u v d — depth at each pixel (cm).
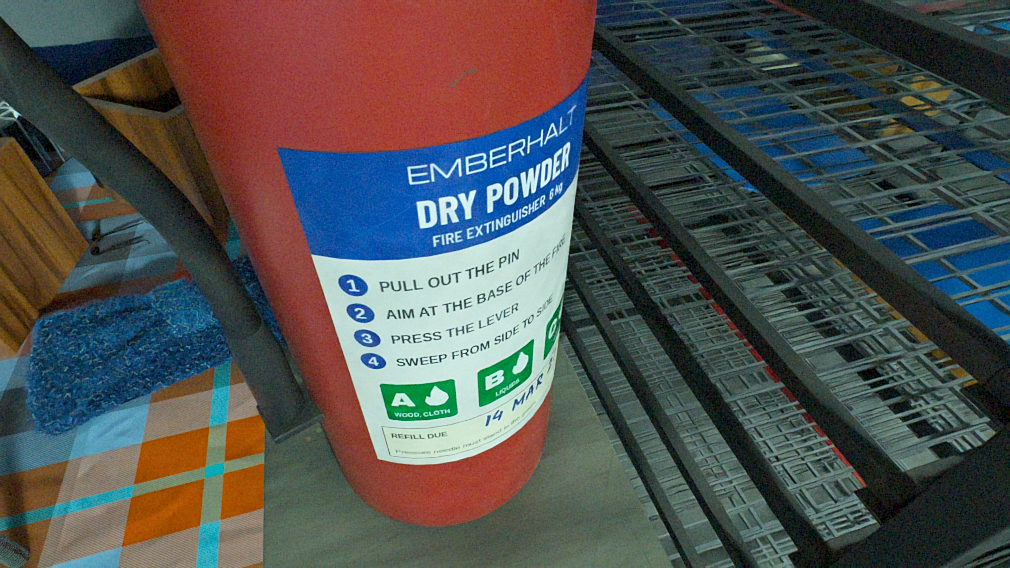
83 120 16.2
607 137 226.7
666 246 95.0
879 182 92.0
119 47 188.7
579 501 36.9
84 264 54.5
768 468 42.4
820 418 34.6
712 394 47.5
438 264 19.3
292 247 19.3
